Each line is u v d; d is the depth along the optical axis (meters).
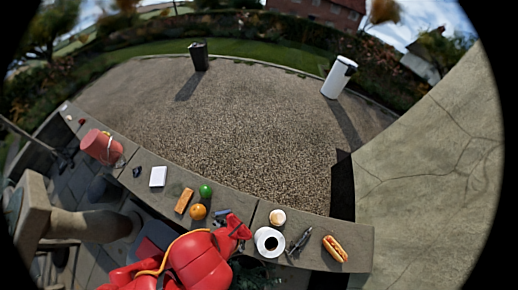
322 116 1.534
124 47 5.047
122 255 0.603
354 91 2.130
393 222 0.339
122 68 2.551
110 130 0.658
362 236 0.405
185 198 0.471
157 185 0.485
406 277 0.161
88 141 0.376
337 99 1.854
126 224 0.588
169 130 1.246
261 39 3.777
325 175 1.064
